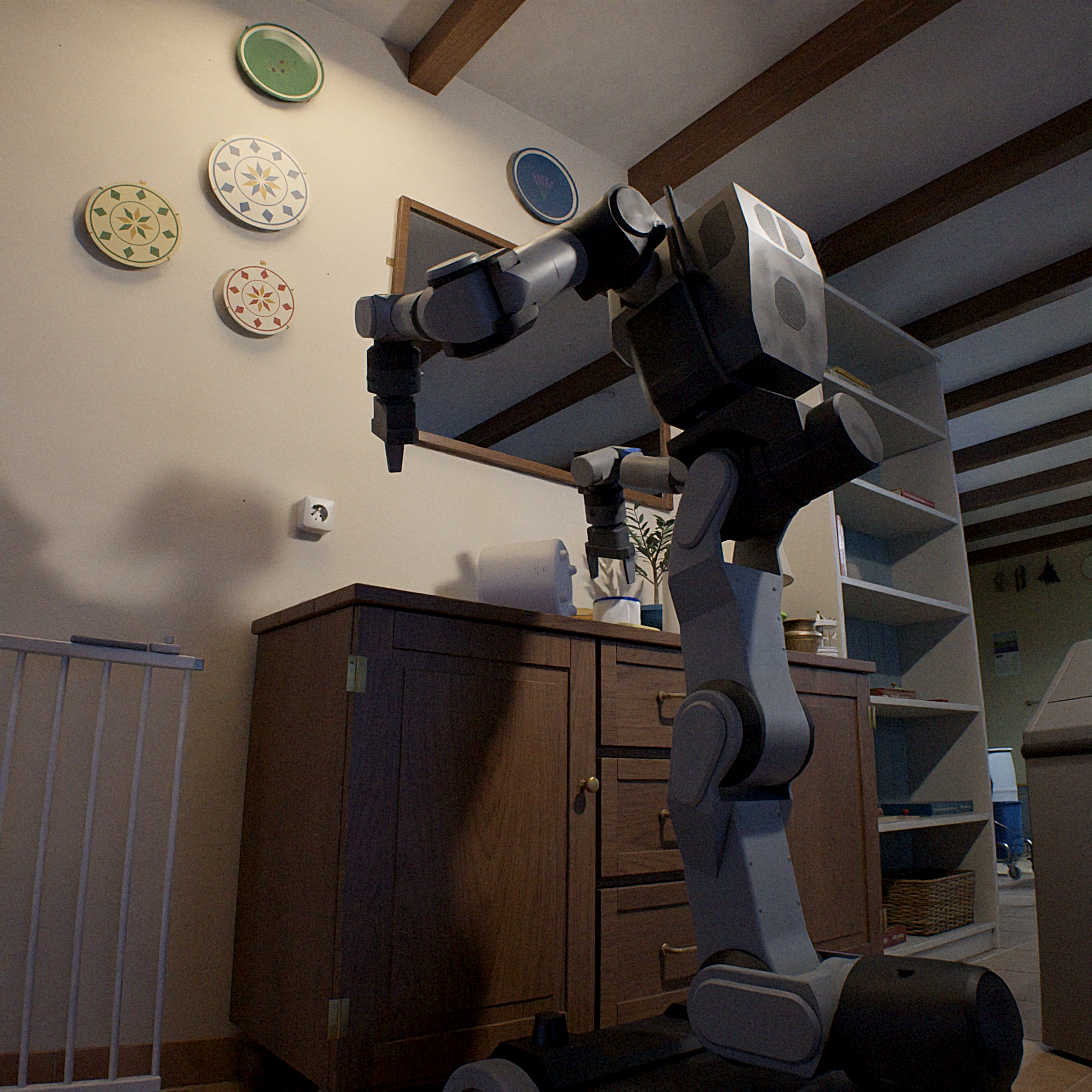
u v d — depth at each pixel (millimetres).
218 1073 1450
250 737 1629
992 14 2100
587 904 1476
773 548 1292
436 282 1126
